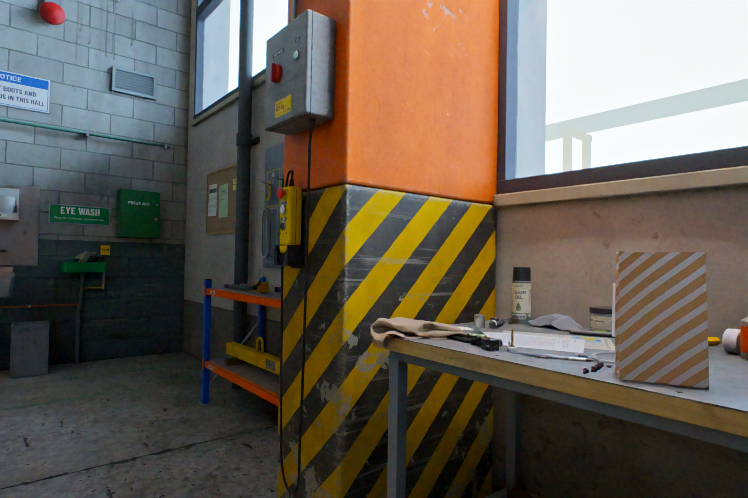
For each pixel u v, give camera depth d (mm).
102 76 4547
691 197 1399
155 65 4851
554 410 1718
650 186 1454
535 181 1787
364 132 1491
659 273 870
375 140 1519
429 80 1678
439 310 1709
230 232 4035
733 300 1313
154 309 4842
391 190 1580
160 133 4881
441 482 1715
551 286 1740
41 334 3921
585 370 912
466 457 1804
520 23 2039
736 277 1309
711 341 1258
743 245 1299
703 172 1347
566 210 1702
